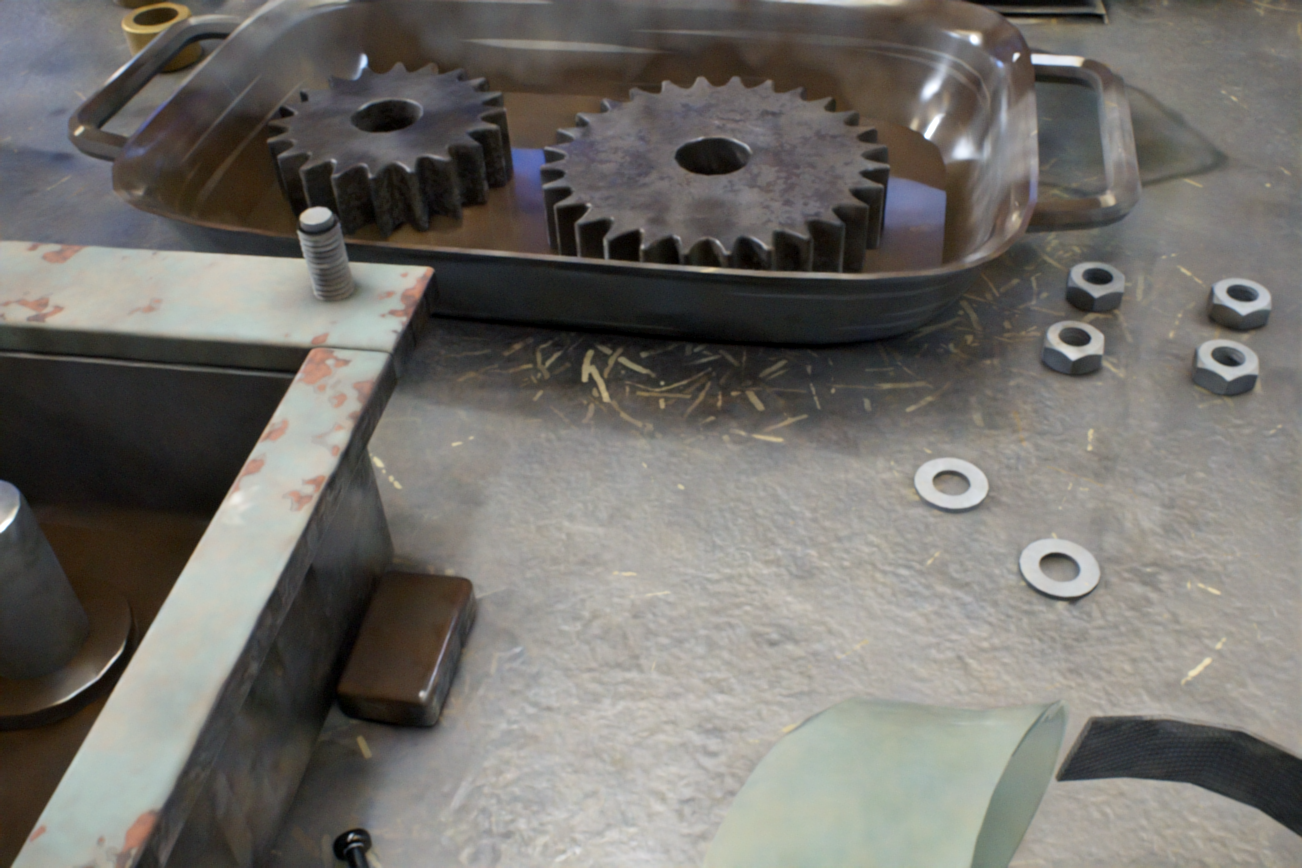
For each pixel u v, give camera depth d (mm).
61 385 316
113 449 329
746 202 415
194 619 232
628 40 517
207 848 245
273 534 247
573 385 394
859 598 326
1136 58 540
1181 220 448
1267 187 461
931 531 342
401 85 487
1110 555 333
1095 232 444
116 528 342
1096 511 345
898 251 433
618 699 306
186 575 240
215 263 318
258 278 313
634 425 379
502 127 473
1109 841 273
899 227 444
